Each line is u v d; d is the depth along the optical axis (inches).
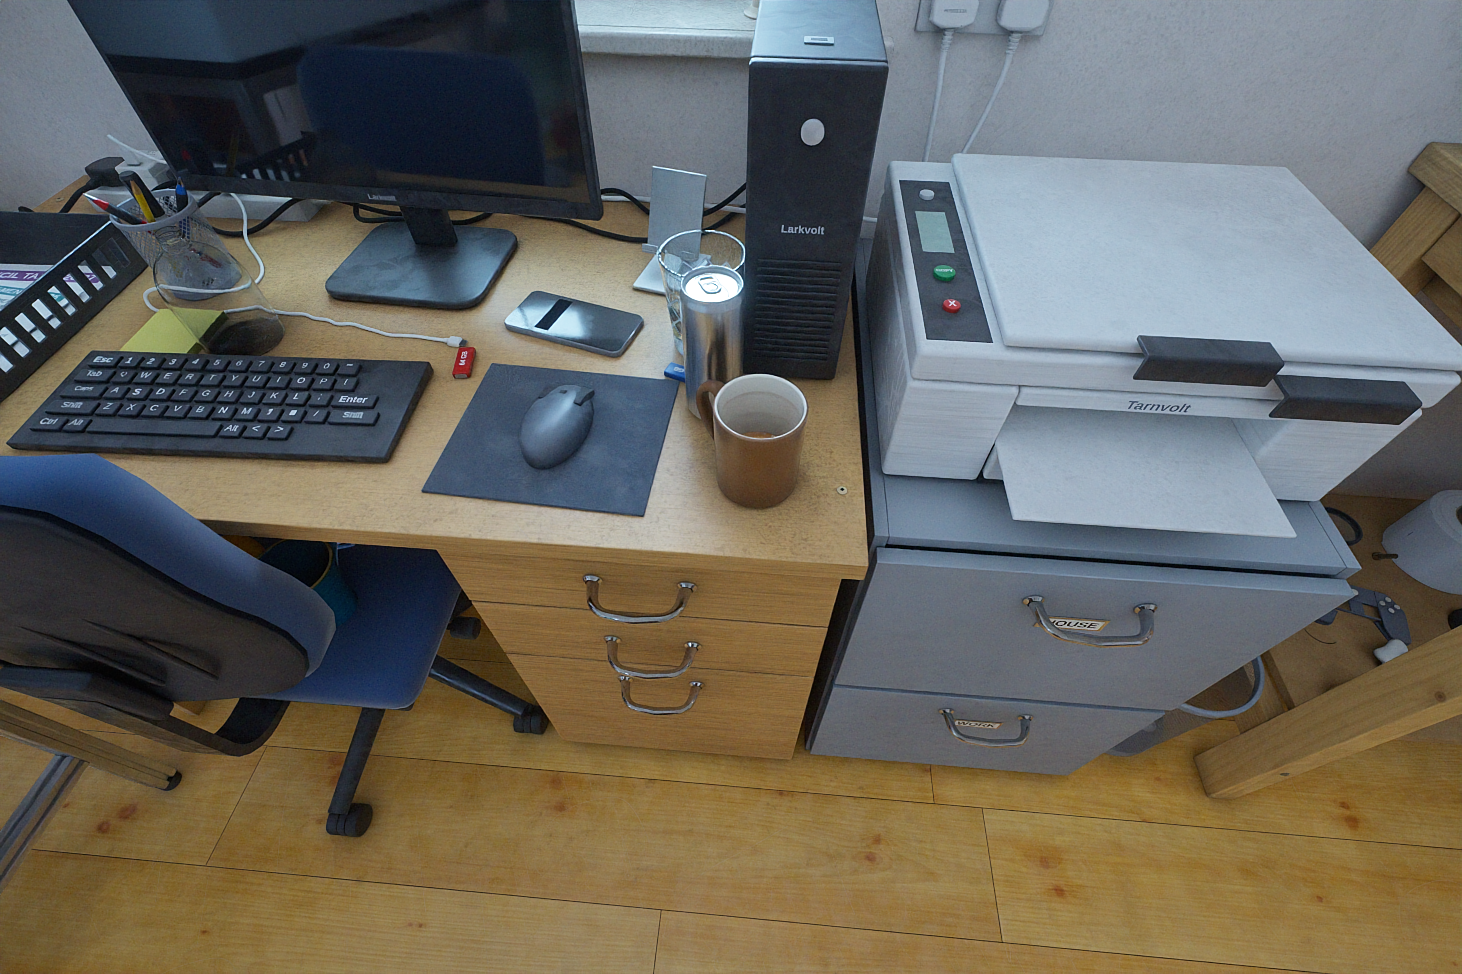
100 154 36.96
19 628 19.80
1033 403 21.85
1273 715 39.52
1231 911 39.70
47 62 33.22
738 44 29.30
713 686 33.31
